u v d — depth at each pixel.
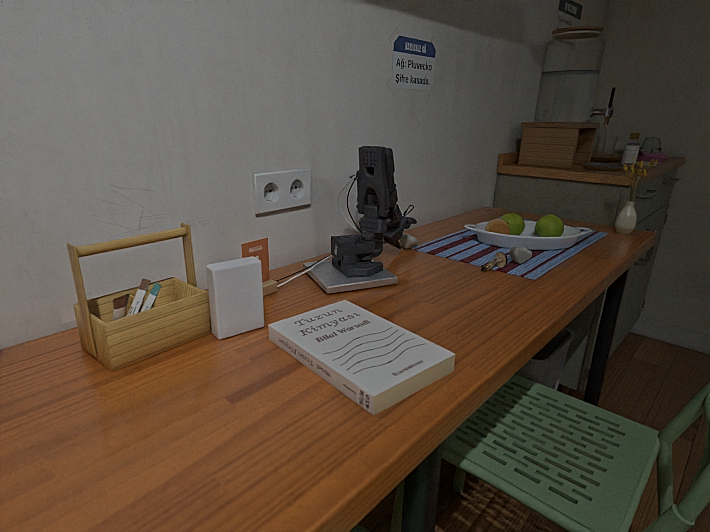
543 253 1.129
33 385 0.570
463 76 1.385
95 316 0.597
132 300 0.681
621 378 1.973
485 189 1.677
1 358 0.629
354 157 1.109
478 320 0.765
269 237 0.970
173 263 0.820
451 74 1.335
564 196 1.570
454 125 1.413
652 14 2.046
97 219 0.710
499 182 1.715
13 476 0.433
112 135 0.698
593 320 1.605
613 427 0.975
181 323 0.659
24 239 0.647
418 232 1.319
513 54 1.586
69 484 0.424
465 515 1.289
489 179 1.681
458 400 0.553
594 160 1.827
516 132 1.755
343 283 0.867
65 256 0.689
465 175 1.540
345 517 0.412
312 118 0.981
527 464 0.870
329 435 0.488
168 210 0.790
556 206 1.596
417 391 0.568
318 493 0.415
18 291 0.656
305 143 0.983
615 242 1.249
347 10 0.984
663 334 2.293
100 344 0.598
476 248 1.161
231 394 0.555
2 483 0.425
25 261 0.654
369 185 0.911
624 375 1.996
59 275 0.690
